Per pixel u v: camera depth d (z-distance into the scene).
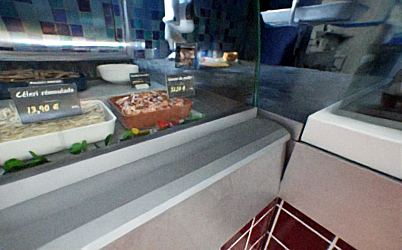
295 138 0.355
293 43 2.519
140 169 0.215
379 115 0.295
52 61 0.679
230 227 0.290
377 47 5.790
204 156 0.248
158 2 2.111
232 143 0.283
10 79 0.480
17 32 1.528
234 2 2.800
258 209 0.340
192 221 0.229
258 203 0.335
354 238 0.298
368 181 0.274
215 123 0.305
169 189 0.199
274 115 0.378
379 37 4.785
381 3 4.662
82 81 0.559
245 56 1.290
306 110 0.405
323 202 0.322
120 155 0.215
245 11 3.012
